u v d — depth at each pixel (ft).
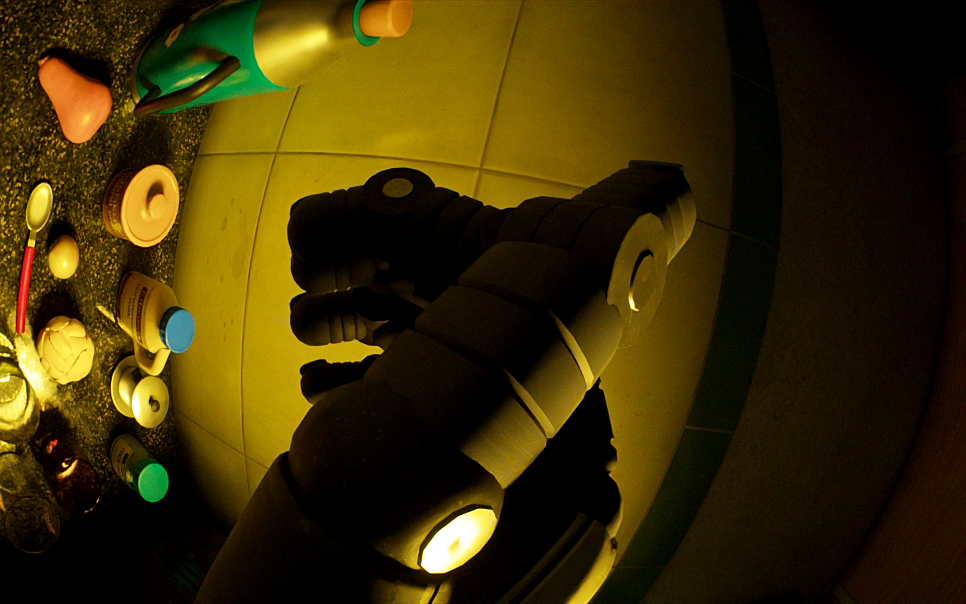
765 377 1.064
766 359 1.061
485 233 0.309
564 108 1.107
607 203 0.223
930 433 0.748
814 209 0.993
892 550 0.659
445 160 1.168
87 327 0.796
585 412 0.238
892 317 0.924
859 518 0.957
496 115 1.138
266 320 1.294
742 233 1.047
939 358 0.815
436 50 1.150
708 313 1.081
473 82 1.141
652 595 1.156
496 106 1.136
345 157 1.215
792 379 1.044
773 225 1.024
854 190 0.940
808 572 1.016
